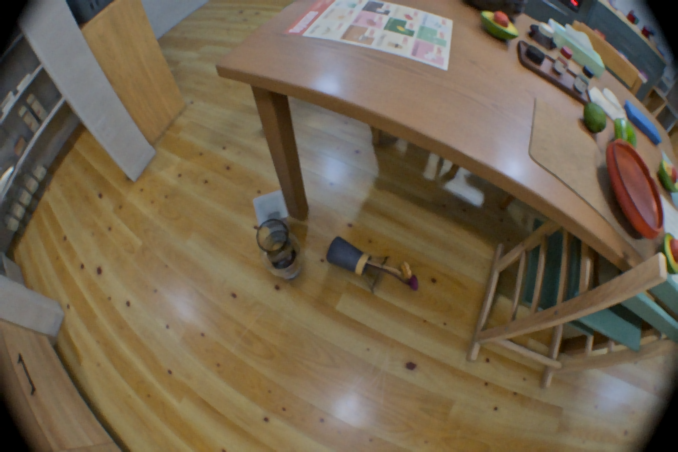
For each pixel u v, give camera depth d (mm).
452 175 1195
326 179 1207
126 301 981
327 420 825
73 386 714
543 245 667
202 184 1213
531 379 832
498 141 403
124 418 764
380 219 1127
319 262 1059
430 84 456
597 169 385
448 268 1039
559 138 411
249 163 1251
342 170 1225
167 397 830
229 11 2006
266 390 867
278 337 946
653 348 326
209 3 2170
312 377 889
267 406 843
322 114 1367
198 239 1101
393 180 1201
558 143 406
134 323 944
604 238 328
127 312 962
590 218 344
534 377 833
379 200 1162
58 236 1113
